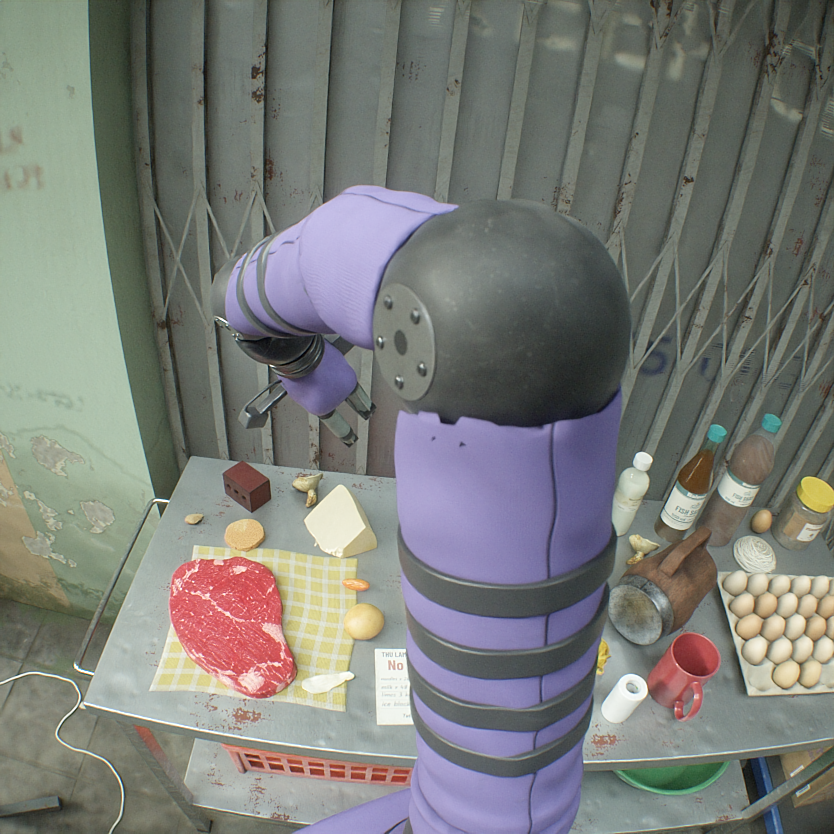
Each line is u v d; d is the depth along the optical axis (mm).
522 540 212
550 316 185
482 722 242
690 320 1104
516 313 184
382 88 871
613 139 917
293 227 350
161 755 903
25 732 1292
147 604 873
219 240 1063
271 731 735
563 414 201
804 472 1330
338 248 261
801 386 1152
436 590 230
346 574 969
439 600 231
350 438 673
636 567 890
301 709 768
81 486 1274
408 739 747
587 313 189
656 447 1303
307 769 1099
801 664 819
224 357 1217
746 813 1074
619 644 893
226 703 759
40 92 759
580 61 844
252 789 1114
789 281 1039
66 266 946
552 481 205
